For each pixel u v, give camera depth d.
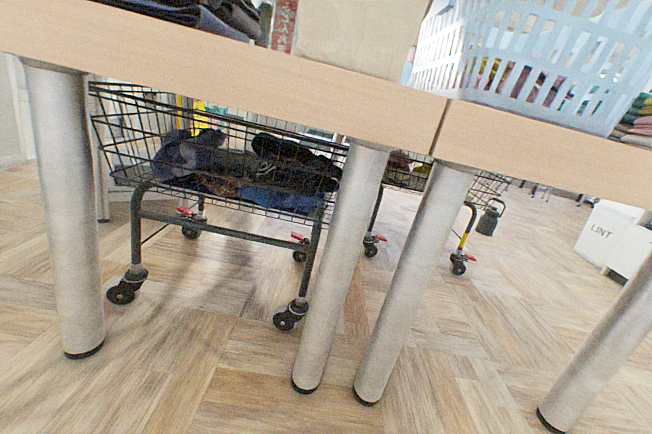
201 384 0.701
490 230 2.234
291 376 0.776
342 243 0.579
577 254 2.373
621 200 0.496
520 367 1.013
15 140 1.470
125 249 1.093
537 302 1.471
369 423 0.710
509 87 0.482
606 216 2.194
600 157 0.468
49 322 0.754
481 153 0.463
